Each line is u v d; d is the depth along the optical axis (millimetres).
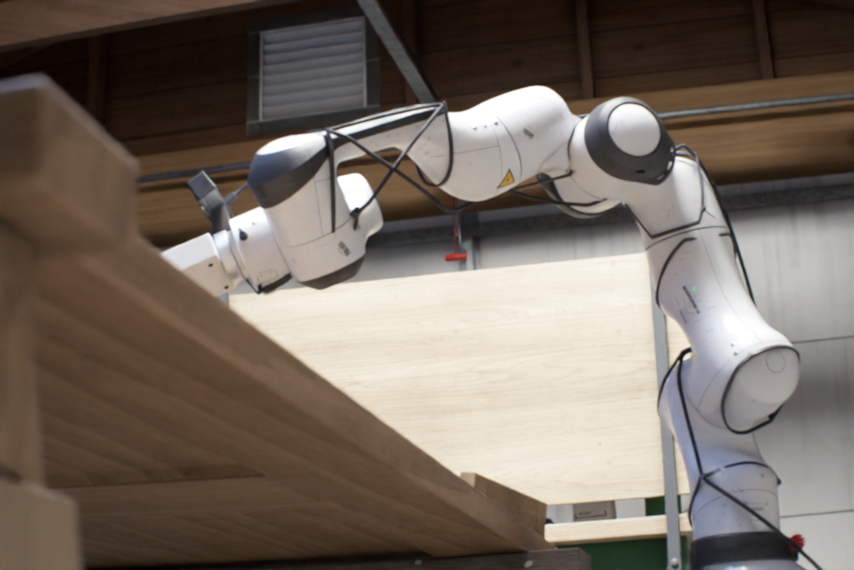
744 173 4869
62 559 566
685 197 1901
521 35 5287
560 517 4653
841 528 4444
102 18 4045
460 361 3233
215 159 5321
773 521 1812
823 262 4679
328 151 1757
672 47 5147
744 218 4777
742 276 4728
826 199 4711
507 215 4962
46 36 4073
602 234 4871
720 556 1789
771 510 1814
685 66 5117
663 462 3050
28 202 524
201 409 1028
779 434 4567
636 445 3098
